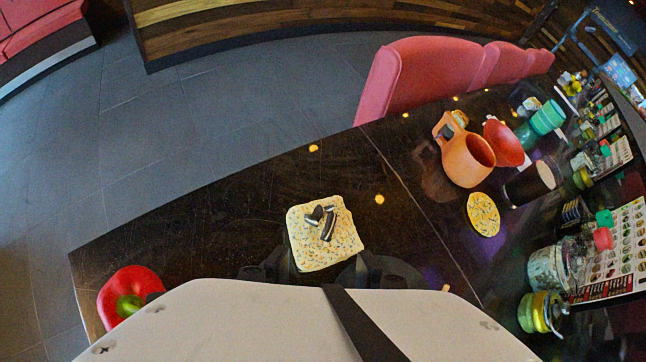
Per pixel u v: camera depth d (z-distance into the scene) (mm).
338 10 1687
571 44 3526
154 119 1138
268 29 1549
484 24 2843
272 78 1446
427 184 376
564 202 475
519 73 808
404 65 373
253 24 1446
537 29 3977
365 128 401
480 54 514
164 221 265
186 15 1110
